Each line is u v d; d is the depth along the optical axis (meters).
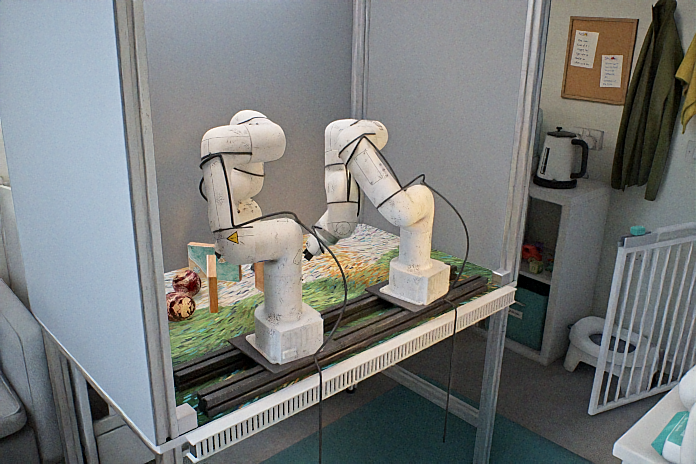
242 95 1.833
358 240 2.111
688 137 2.419
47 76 1.102
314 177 2.112
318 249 1.661
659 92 2.329
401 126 2.039
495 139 1.783
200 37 1.692
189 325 1.520
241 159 1.232
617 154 2.549
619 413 2.395
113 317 1.109
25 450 1.708
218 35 1.728
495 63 1.728
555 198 2.507
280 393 1.266
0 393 1.693
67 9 0.968
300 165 2.056
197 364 1.280
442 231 2.006
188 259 1.771
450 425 2.294
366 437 2.218
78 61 0.978
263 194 1.983
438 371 2.659
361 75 2.081
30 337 1.647
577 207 2.507
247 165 1.350
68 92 1.039
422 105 1.955
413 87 1.966
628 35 2.494
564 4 2.682
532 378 2.621
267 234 1.226
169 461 1.136
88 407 1.835
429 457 2.124
